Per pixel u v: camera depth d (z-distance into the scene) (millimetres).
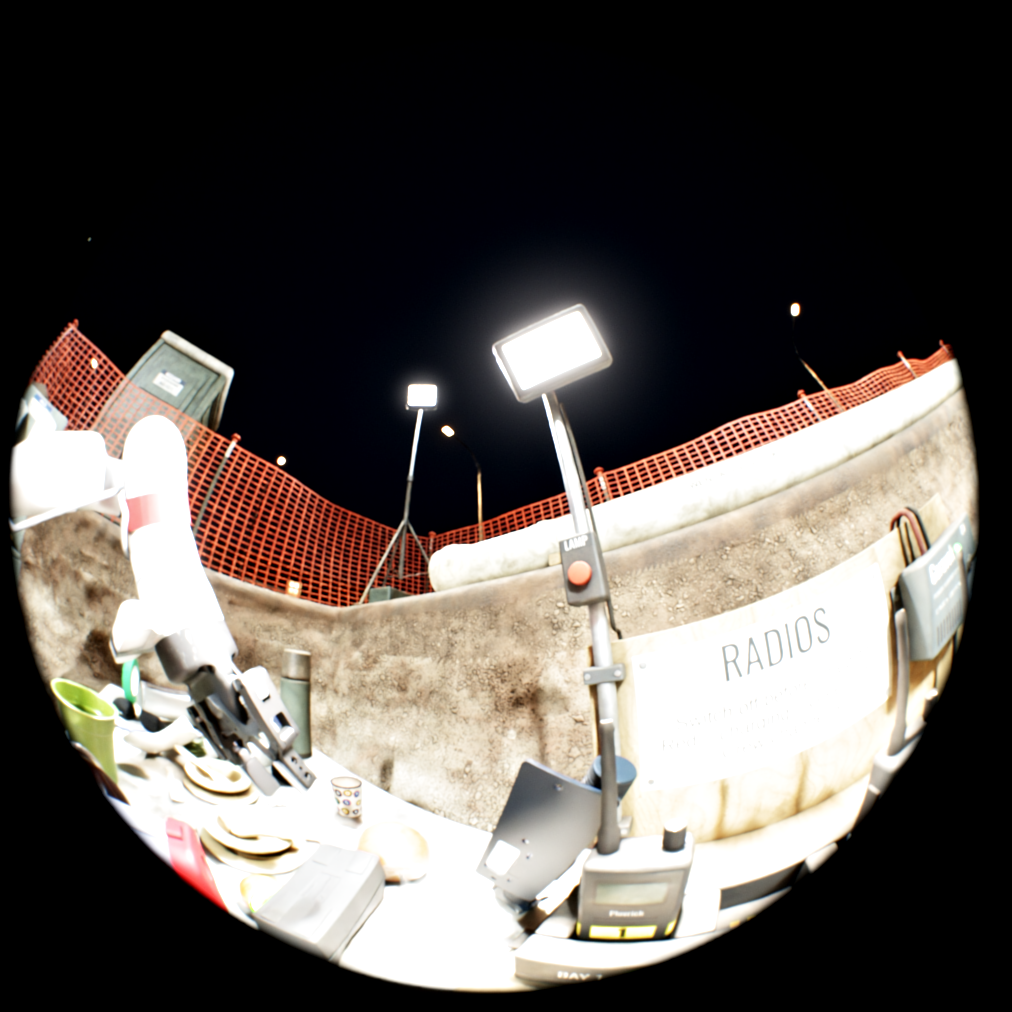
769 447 935
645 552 856
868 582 109
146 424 121
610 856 63
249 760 122
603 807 85
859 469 435
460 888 108
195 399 1730
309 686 495
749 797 99
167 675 92
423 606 1300
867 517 396
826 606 140
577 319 335
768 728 130
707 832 100
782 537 603
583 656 808
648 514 1182
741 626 192
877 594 96
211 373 1897
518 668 894
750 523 678
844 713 75
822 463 741
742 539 681
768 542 628
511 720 795
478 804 601
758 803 88
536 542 1453
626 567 872
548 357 362
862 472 426
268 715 121
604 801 87
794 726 112
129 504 104
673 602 733
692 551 765
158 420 135
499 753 744
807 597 158
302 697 462
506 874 93
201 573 158
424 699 1069
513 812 113
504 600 1081
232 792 146
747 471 959
